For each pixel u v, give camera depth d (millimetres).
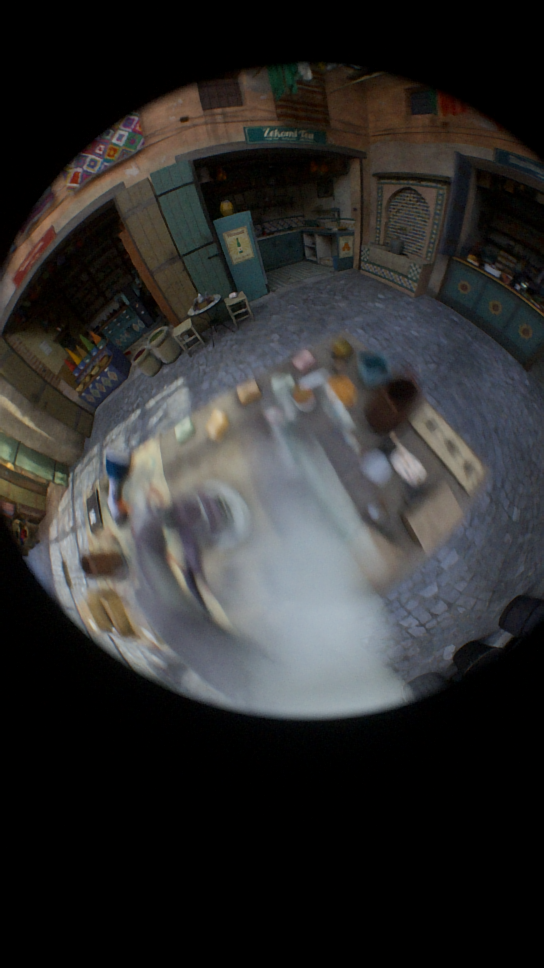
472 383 1367
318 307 2287
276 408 136
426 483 383
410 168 964
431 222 1420
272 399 593
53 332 889
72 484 977
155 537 117
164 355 1859
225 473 463
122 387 1973
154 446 525
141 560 74
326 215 2667
